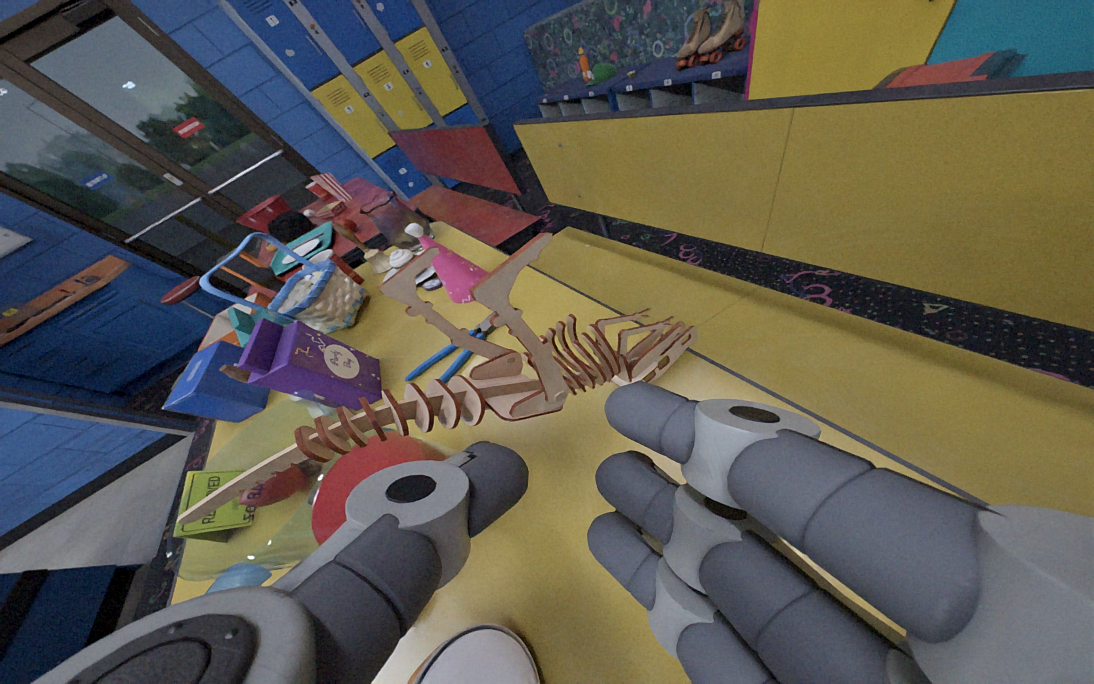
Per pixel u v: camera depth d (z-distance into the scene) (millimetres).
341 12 2077
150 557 1496
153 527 1637
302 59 2137
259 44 2127
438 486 73
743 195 525
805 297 1105
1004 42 928
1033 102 263
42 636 1137
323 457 148
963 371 469
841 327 575
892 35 1062
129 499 1893
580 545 270
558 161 839
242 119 2489
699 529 66
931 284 427
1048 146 275
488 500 78
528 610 255
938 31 993
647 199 704
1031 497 371
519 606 259
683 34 1976
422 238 494
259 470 145
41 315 2326
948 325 889
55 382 2695
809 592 51
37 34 1892
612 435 321
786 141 417
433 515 63
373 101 2440
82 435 1822
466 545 74
